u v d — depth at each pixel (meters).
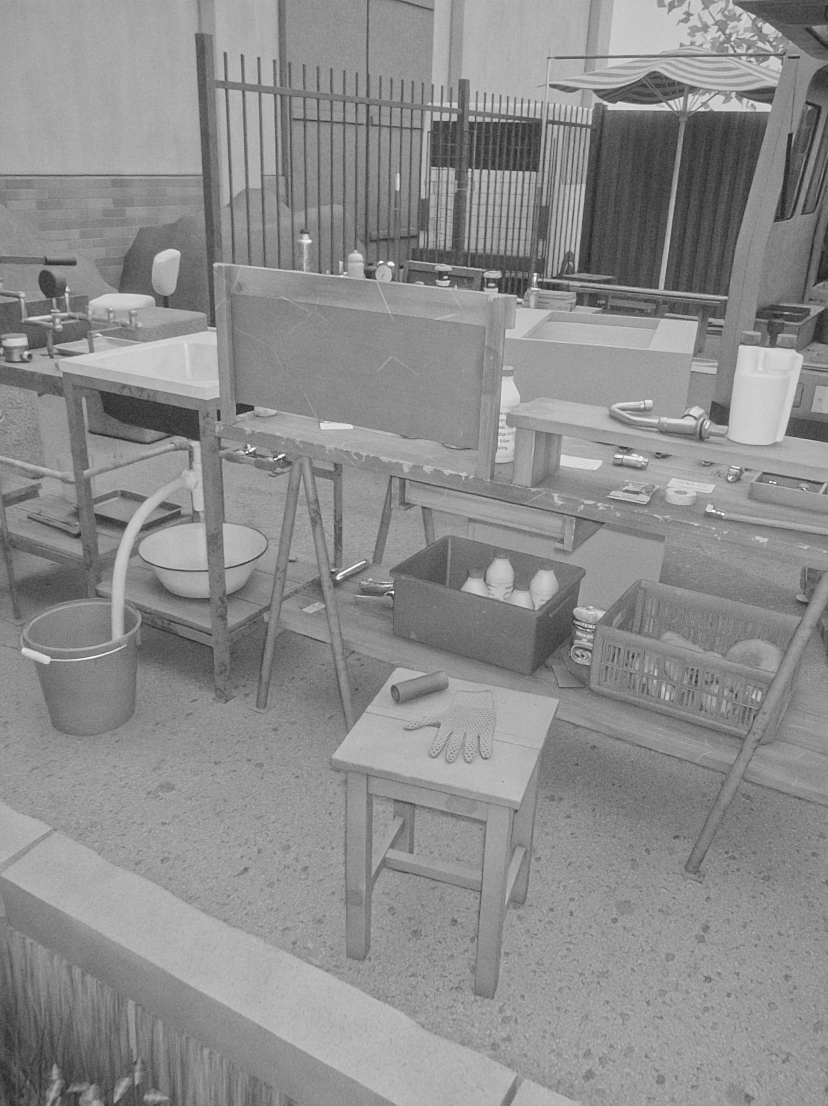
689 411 1.671
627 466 1.963
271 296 1.997
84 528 2.578
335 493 2.791
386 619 2.405
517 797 1.465
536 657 2.168
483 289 4.700
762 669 1.885
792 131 3.780
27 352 2.666
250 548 2.777
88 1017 1.718
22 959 1.781
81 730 2.346
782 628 2.130
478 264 9.187
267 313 2.017
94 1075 1.762
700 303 7.101
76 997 1.719
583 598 3.000
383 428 1.961
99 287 6.670
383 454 1.983
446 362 1.834
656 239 8.655
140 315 4.678
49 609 2.419
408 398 1.905
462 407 1.849
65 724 2.344
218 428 2.171
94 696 2.305
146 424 2.403
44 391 2.605
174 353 2.680
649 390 2.701
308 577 2.769
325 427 2.148
